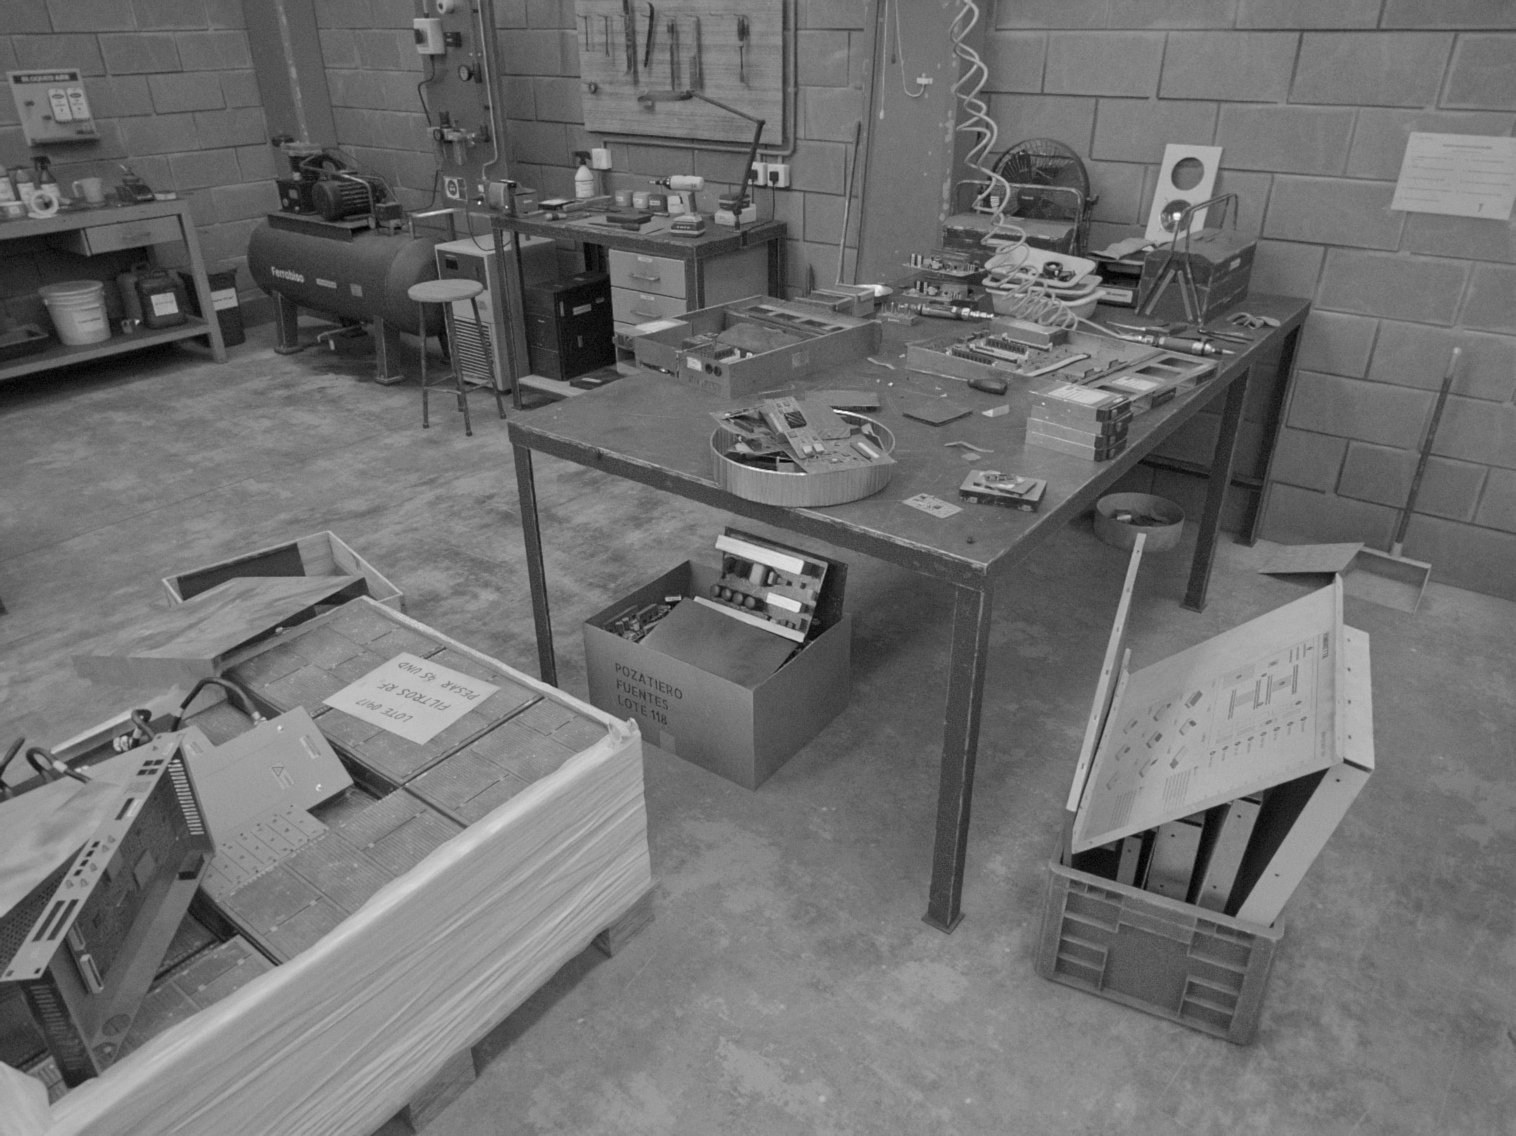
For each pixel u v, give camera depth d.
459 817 1.823
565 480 4.340
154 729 2.103
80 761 2.015
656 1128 1.822
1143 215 3.632
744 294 4.485
